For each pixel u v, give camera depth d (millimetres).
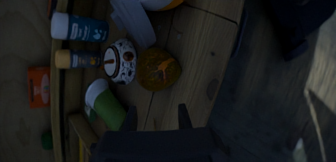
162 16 345
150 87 271
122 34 434
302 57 713
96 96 396
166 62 271
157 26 354
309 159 618
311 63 667
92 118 531
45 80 434
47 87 447
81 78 619
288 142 749
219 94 1104
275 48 842
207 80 281
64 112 582
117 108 385
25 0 334
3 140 333
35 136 473
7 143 350
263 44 897
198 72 293
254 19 932
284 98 795
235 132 1015
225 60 260
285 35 661
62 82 560
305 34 592
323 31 597
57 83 446
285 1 649
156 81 265
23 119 414
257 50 925
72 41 533
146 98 377
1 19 276
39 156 501
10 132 363
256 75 930
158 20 352
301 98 712
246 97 974
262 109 895
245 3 967
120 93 442
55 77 435
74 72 580
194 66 298
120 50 358
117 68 351
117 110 381
